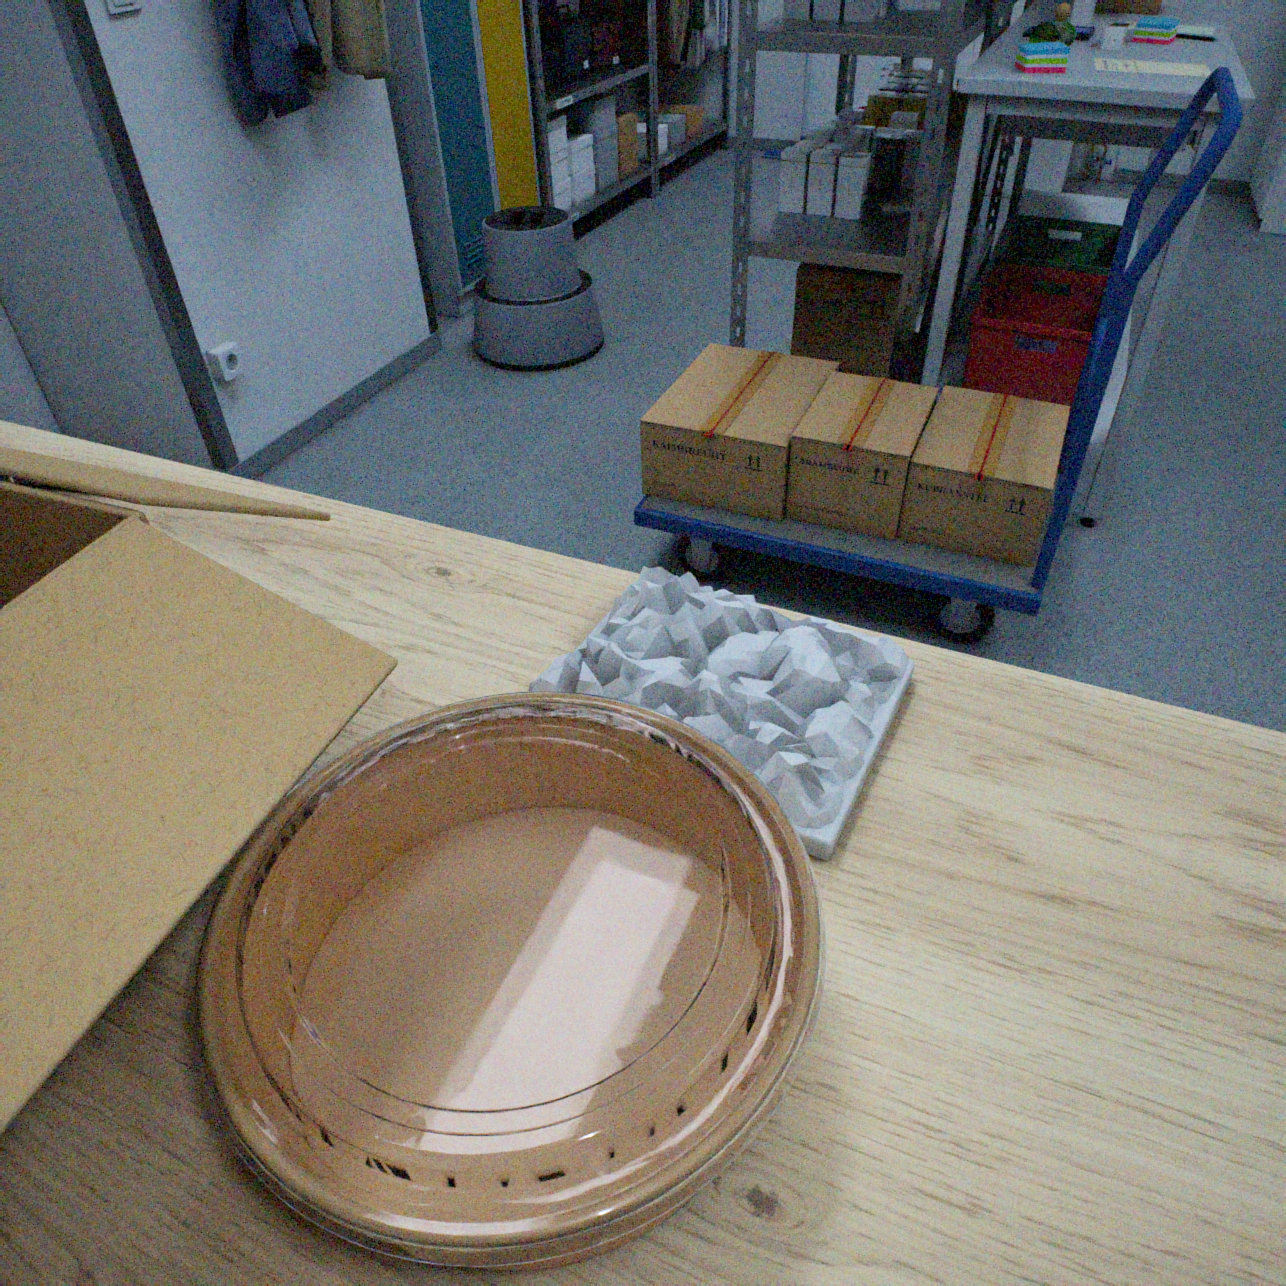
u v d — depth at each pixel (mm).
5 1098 183
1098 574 1971
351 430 2578
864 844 370
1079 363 1993
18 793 224
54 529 315
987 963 328
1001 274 2299
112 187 1873
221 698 258
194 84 1936
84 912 211
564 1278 258
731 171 4580
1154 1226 261
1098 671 1741
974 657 452
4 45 1758
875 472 1685
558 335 2783
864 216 2116
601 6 4093
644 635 411
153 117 1870
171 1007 324
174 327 2059
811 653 391
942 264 1886
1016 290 2306
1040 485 1580
